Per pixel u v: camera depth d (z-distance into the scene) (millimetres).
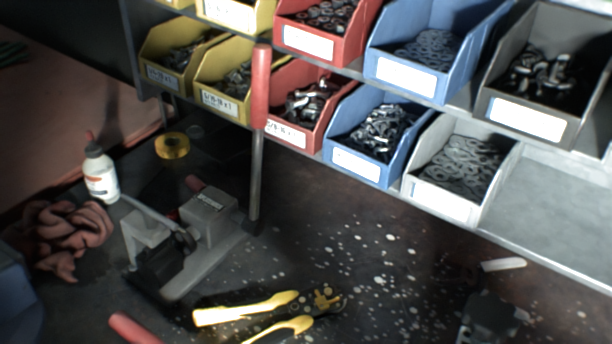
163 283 766
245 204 922
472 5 694
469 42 583
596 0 466
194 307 758
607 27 618
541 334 747
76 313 745
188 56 901
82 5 1243
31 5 1374
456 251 858
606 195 728
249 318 748
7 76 1210
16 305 693
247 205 920
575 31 639
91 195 898
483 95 565
